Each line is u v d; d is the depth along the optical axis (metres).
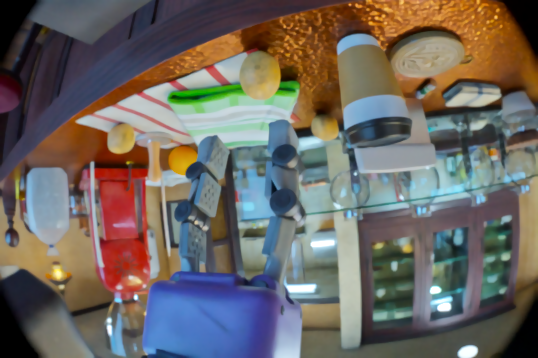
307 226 4.874
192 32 0.231
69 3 0.163
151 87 0.291
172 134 0.487
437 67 0.267
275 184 0.127
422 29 0.205
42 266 1.902
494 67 0.253
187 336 0.087
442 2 0.155
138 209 0.753
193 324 0.089
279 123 0.147
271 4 0.202
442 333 1.375
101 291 2.622
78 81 0.317
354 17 0.198
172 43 0.240
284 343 0.087
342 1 0.179
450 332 1.338
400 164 0.376
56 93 0.770
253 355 0.076
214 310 0.090
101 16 0.209
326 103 0.420
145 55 0.254
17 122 0.977
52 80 0.828
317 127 0.456
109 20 0.221
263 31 0.218
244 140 0.514
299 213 0.124
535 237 1.337
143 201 0.730
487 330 1.100
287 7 0.196
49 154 0.447
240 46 0.239
